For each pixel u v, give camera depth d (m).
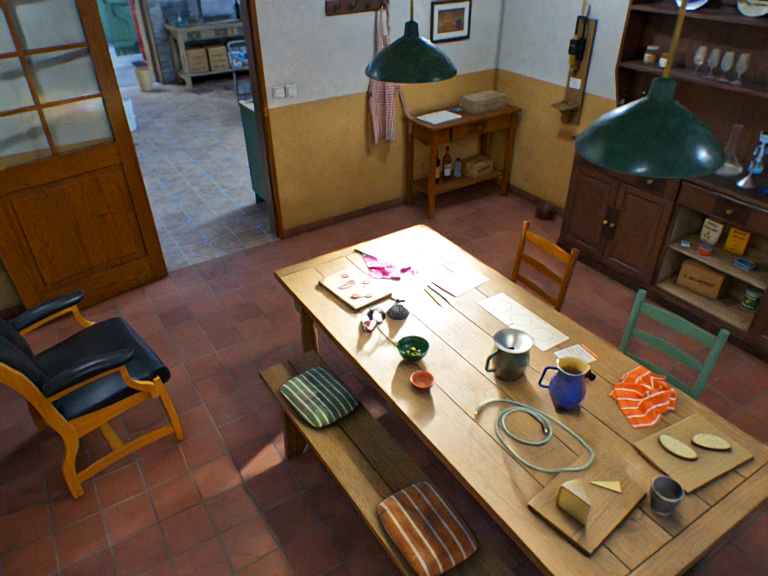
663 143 1.245
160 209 5.134
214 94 8.373
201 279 4.142
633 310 2.377
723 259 3.480
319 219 4.750
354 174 4.727
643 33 3.754
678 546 1.553
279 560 2.338
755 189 3.156
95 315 3.787
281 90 4.032
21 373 2.210
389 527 1.910
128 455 2.802
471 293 2.590
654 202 3.584
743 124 3.408
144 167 5.993
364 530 2.446
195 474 2.702
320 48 4.061
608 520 1.601
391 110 4.506
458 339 2.313
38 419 2.893
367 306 2.515
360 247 2.957
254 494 2.605
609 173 3.800
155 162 6.109
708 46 3.438
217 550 2.378
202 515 2.517
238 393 3.154
